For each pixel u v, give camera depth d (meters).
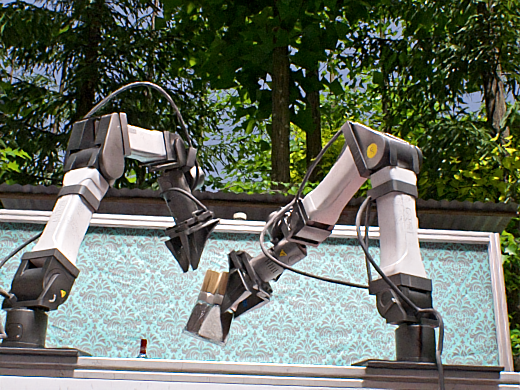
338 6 10.509
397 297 1.141
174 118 13.300
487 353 2.192
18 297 1.122
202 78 12.719
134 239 2.248
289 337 2.168
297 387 1.001
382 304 1.158
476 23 11.877
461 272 2.283
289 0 9.933
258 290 1.473
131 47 13.394
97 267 2.207
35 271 1.124
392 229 1.201
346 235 2.277
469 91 19.040
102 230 2.251
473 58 11.602
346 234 2.272
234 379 1.011
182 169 1.540
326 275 2.248
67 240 1.176
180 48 13.789
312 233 1.431
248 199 4.691
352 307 2.216
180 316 2.169
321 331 2.182
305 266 2.254
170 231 1.515
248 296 1.522
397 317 1.120
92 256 2.218
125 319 2.154
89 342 2.122
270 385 1.000
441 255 2.299
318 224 1.429
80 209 1.218
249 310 1.510
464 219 4.856
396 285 1.146
